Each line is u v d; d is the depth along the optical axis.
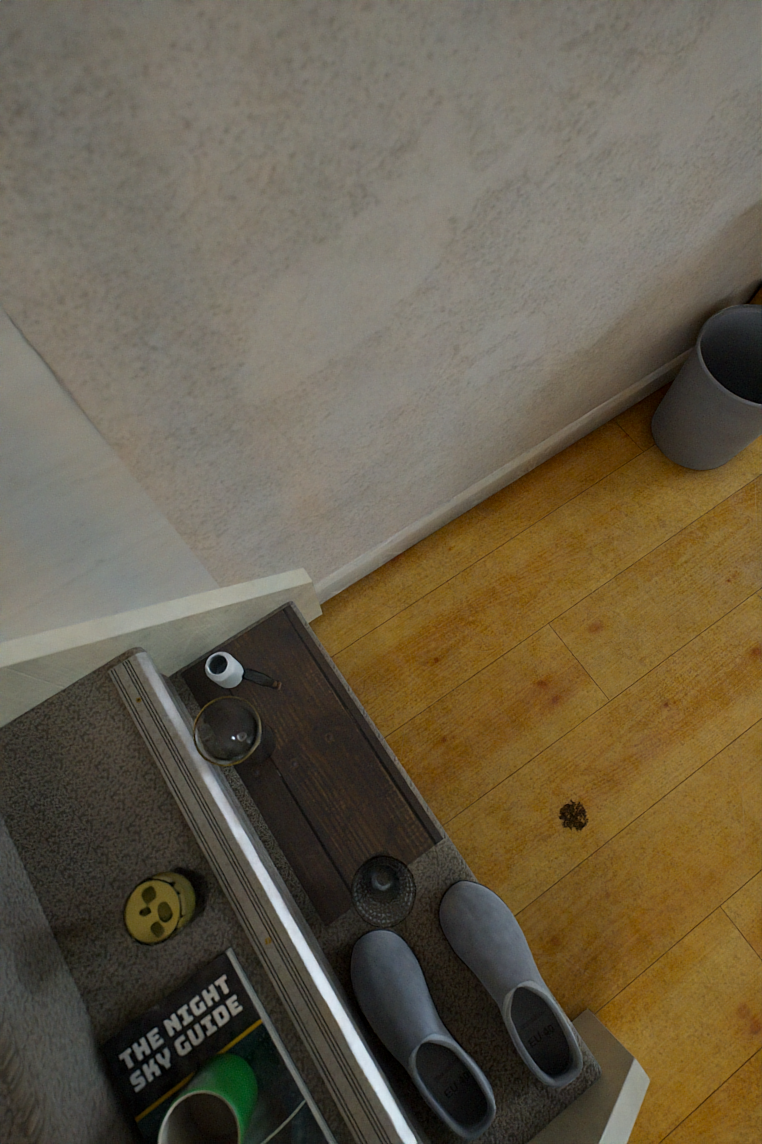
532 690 1.226
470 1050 0.868
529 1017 0.869
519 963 0.843
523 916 1.093
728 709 1.211
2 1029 0.564
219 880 0.763
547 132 0.567
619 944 1.078
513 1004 0.874
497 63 0.475
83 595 0.747
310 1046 0.703
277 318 0.559
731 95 0.688
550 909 1.097
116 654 0.859
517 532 1.339
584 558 1.318
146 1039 0.688
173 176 0.401
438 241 0.601
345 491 0.939
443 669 1.240
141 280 0.448
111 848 0.780
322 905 0.929
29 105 0.326
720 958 1.070
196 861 0.775
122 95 0.347
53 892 0.764
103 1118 0.645
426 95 0.461
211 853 0.773
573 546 1.328
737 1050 1.026
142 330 0.484
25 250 0.384
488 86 0.487
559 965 1.068
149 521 0.701
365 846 0.955
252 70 0.376
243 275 0.498
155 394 0.547
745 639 1.258
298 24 0.370
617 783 1.167
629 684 1.228
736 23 0.597
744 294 1.294
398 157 0.492
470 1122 0.827
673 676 1.233
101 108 0.346
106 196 0.386
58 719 0.834
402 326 0.680
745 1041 1.030
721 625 1.268
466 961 0.867
